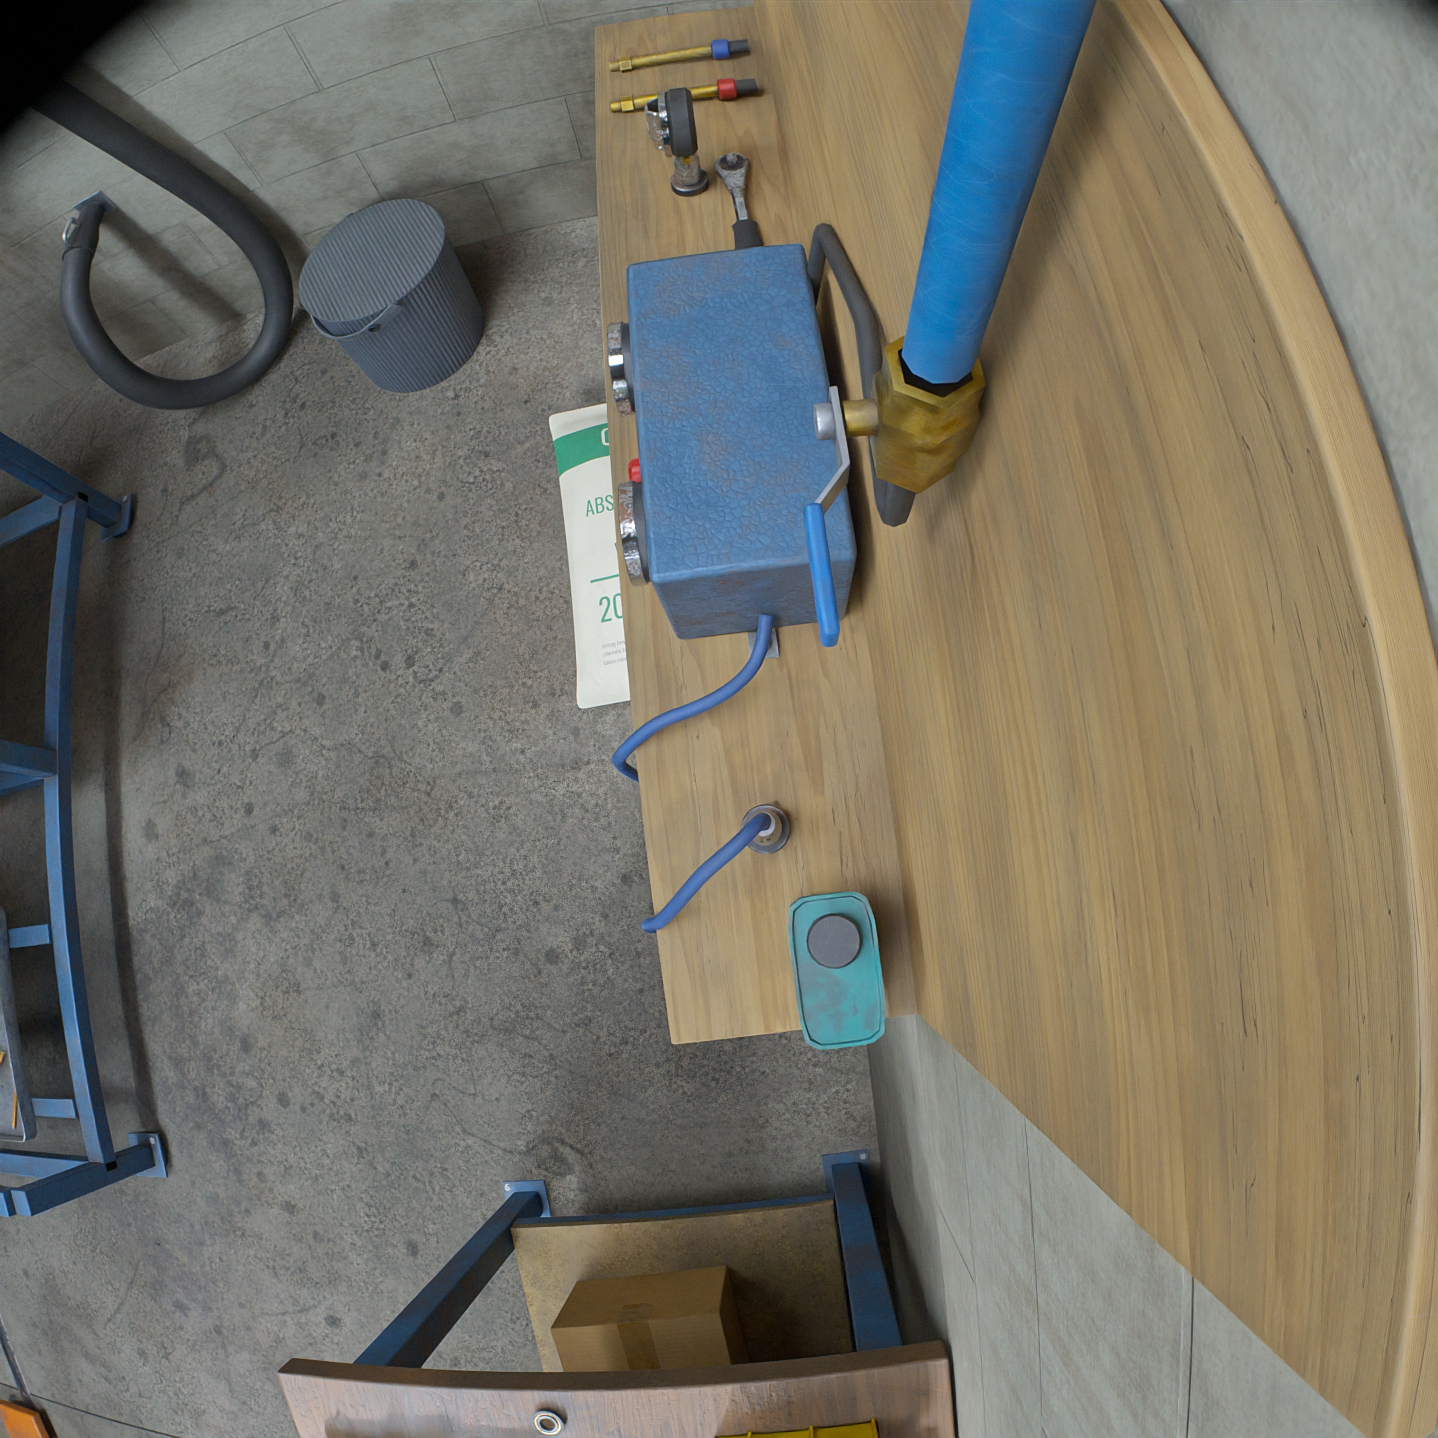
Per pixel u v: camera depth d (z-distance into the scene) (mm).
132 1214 1703
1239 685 154
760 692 735
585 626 1666
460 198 1648
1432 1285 104
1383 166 89
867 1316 1030
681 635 718
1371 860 118
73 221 1139
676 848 728
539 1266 1489
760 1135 1721
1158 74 116
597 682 1683
